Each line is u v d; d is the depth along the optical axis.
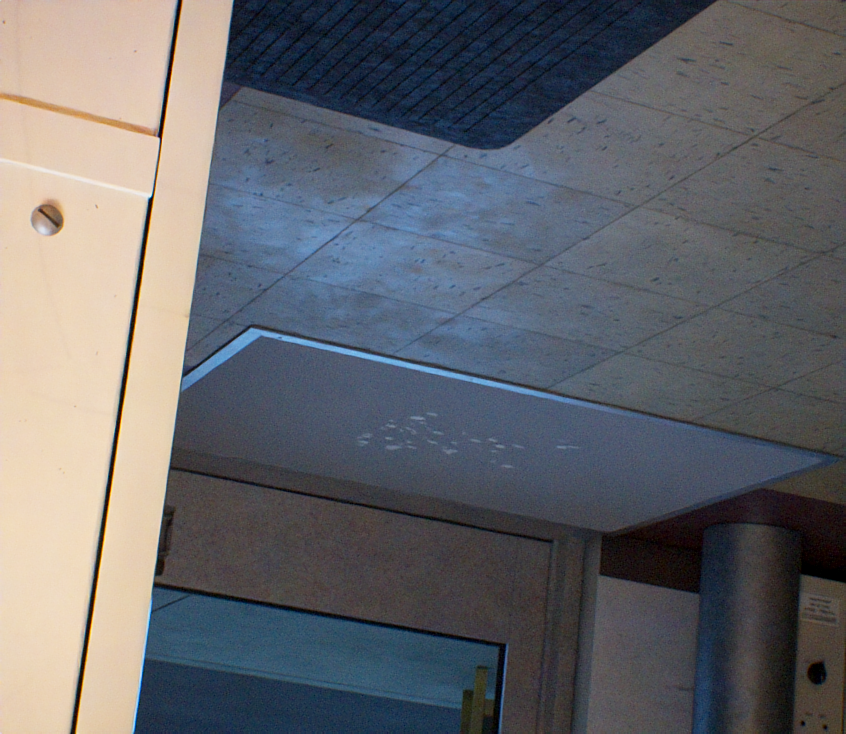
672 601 5.070
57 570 0.765
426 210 3.169
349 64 2.700
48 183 0.798
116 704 0.762
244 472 4.795
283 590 4.840
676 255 3.246
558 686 4.984
